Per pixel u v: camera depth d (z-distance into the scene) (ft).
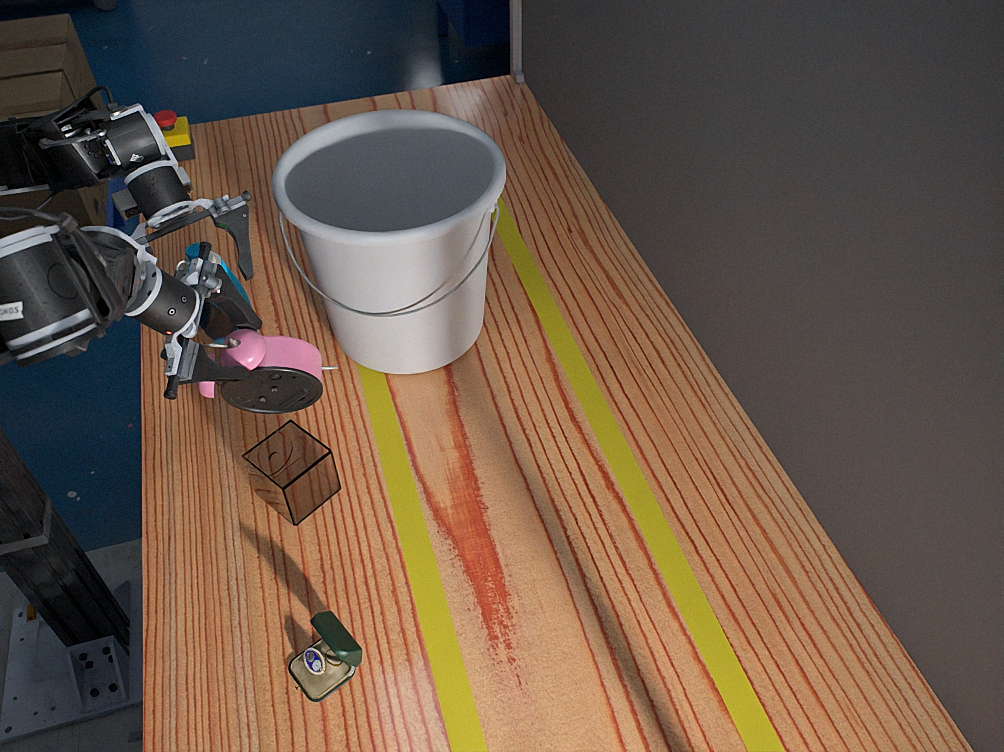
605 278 4.498
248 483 3.603
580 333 4.209
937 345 2.541
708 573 3.270
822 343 3.120
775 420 3.582
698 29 3.495
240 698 2.963
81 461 6.874
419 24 12.381
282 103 10.847
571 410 3.858
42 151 3.315
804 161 2.983
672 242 4.187
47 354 1.928
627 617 3.148
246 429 3.812
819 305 3.085
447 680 2.993
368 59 11.648
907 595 2.961
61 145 3.203
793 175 3.066
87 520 6.478
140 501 6.591
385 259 3.424
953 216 2.369
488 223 3.706
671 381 3.973
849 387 3.018
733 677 2.985
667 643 3.076
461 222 3.360
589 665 3.023
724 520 3.436
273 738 2.866
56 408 7.278
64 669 3.941
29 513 3.217
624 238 4.735
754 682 2.972
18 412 7.253
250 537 3.417
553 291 4.433
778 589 3.219
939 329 2.518
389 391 3.958
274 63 11.605
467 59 11.604
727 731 2.858
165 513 3.505
